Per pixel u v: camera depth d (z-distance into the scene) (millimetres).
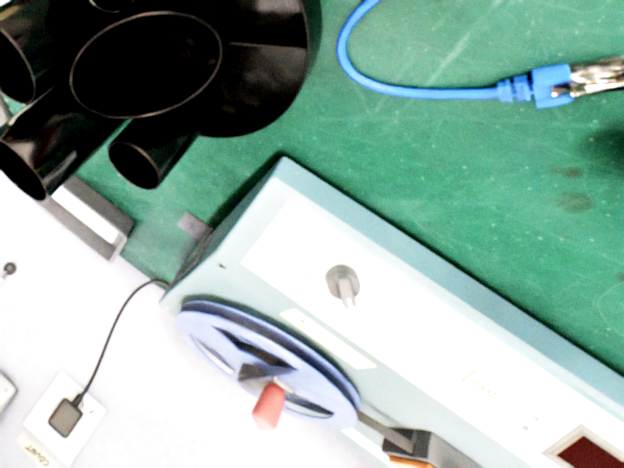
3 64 229
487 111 166
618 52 124
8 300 562
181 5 195
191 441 483
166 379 527
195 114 242
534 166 166
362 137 219
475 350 209
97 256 625
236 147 294
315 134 240
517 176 174
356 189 246
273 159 278
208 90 254
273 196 248
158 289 606
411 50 173
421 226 230
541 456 198
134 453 467
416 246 229
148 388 517
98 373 520
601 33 124
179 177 370
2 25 179
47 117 212
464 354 211
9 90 224
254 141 278
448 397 217
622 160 142
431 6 156
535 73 142
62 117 214
